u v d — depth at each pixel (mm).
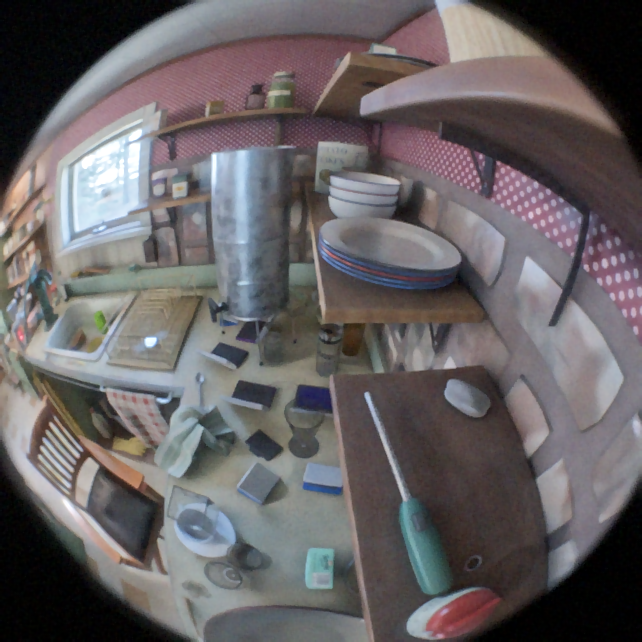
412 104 85
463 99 50
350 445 257
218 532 424
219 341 937
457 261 369
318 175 799
